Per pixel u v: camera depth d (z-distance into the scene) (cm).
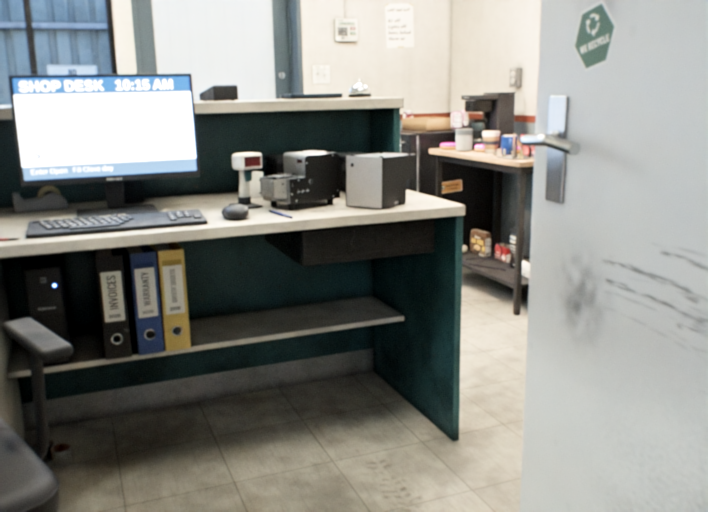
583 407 100.8
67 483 206.4
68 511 192.4
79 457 221.1
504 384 268.8
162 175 206.6
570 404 103.9
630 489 92.4
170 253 214.5
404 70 466.4
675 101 79.1
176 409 253.4
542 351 109.9
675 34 78.2
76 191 229.0
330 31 442.9
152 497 198.2
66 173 197.2
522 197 335.9
